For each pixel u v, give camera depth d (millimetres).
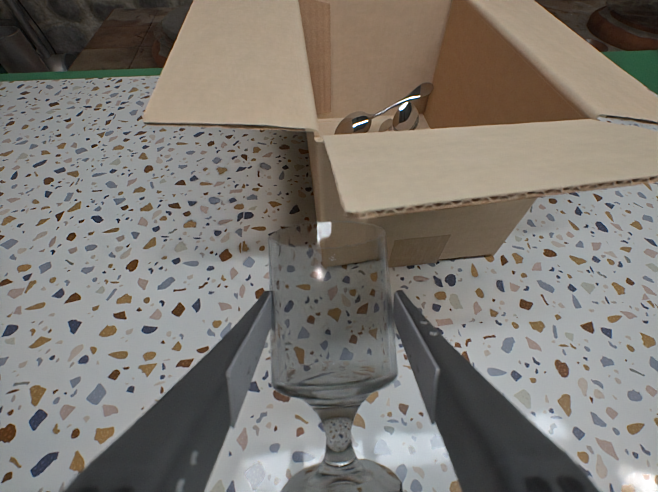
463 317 261
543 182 106
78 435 205
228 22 229
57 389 221
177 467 64
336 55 351
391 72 376
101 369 229
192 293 267
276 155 377
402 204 99
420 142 147
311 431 210
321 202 204
